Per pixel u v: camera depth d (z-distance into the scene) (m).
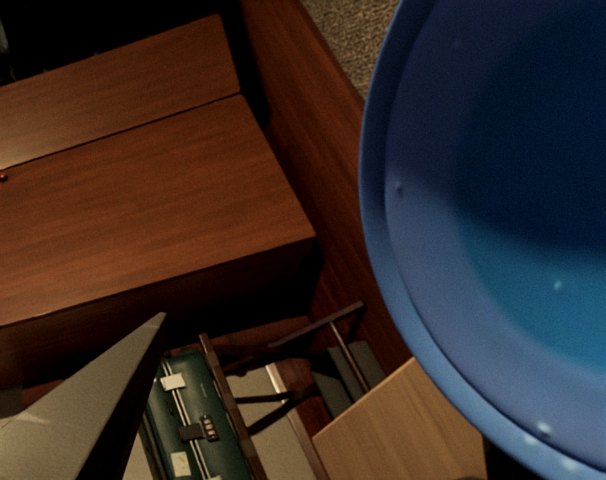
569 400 0.068
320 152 1.764
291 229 1.823
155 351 0.112
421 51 0.074
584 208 0.064
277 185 1.897
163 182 1.989
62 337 2.068
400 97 0.080
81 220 1.991
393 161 0.085
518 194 0.071
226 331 2.169
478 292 0.079
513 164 0.070
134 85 2.119
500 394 0.077
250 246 1.826
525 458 0.074
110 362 0.101
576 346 0.067
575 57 0.059
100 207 1.998
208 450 1.652
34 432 0.088
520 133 0.068
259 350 1.850
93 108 2.130
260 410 2.209
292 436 2.150
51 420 0.090
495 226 0.075
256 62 2.036
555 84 0.062
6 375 2.286
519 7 0.061
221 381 1.701
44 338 2.042
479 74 0.069
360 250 1.688
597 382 0.065
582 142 0.062
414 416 0.340
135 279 1.856
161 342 0.116
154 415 1.722
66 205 2.029
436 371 0.086
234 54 2.096
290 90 1.850
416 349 0.089
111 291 1.855
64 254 1.947
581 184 0.064
